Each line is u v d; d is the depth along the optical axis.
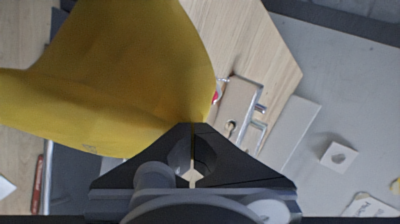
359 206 0.834
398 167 0.755
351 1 0.658
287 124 0.843
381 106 0.740
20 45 0.709
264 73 0.478
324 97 0.812
